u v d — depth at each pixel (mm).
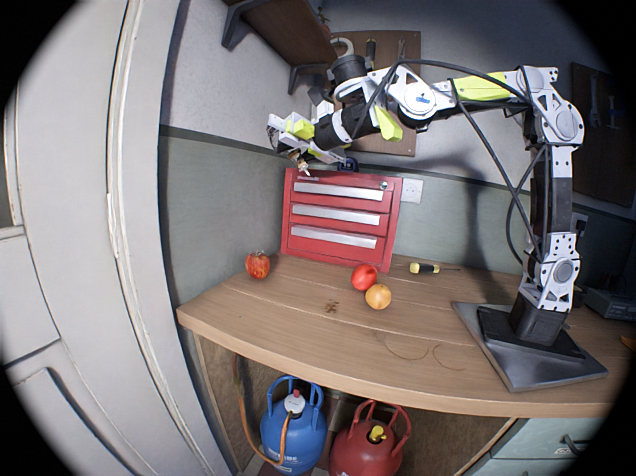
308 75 695
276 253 701
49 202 152
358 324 375
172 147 299
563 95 451
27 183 124
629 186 398
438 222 733
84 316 202
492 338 292
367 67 295
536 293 291
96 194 208
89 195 199
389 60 636
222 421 482
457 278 604
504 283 576
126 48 174
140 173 248
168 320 329
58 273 169
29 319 132
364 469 469
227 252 486
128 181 233
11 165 107
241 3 283
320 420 639
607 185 442
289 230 680
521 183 249
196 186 367
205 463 426
